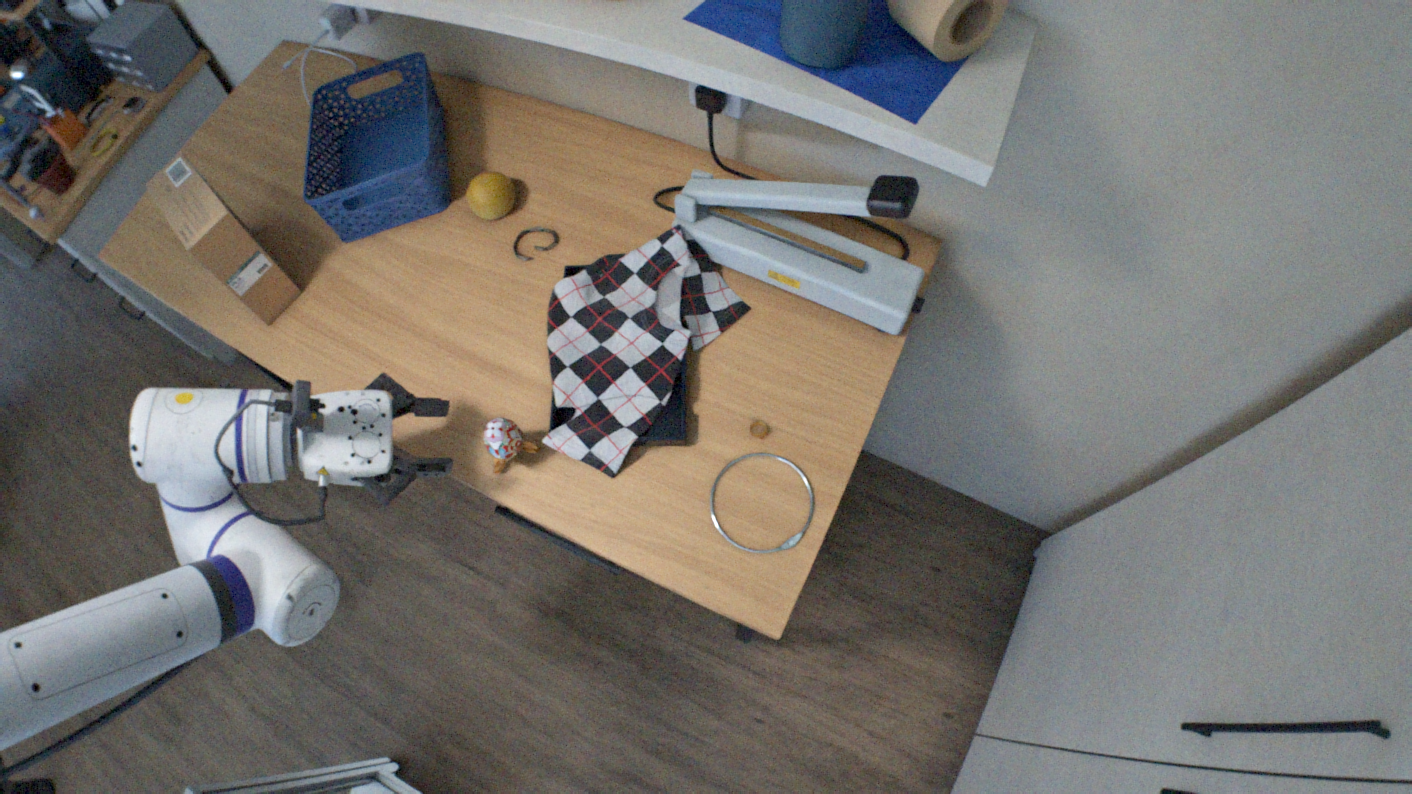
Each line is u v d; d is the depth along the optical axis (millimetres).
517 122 1034
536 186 981
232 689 1502
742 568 775
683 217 874
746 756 1479
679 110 951
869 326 890
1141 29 529
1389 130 444
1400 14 354
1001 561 1642
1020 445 1356
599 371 827
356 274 929
